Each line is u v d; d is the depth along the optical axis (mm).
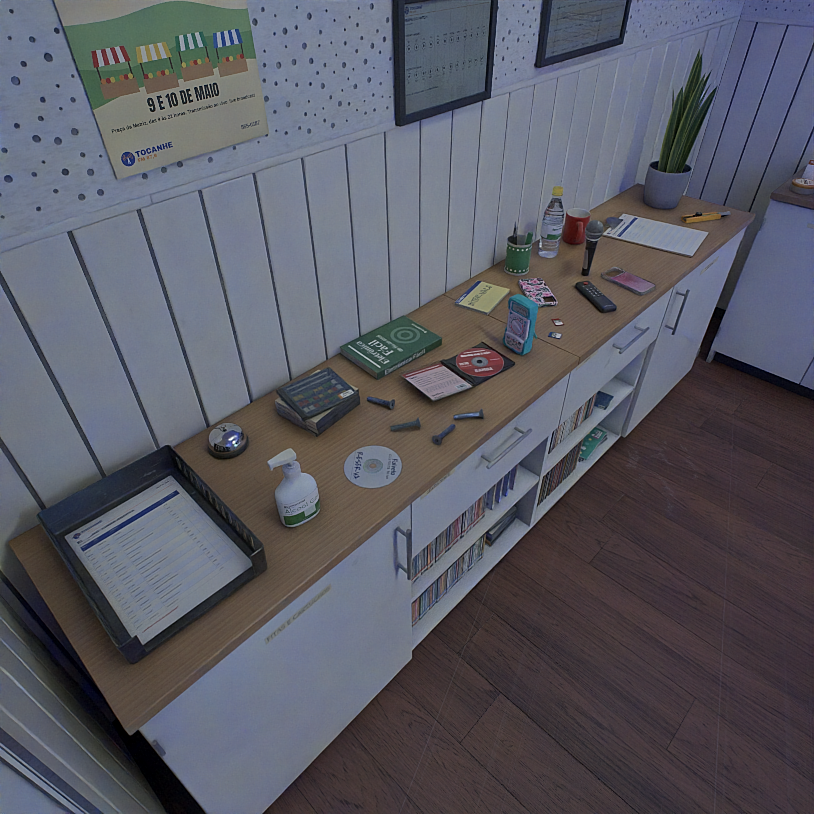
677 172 2102
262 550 970
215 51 945
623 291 1710
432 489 1216
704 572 1904
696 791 1438
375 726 1562
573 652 1708
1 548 1069
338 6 1071
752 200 2666
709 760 1489
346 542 1051
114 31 833
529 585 1877
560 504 2127
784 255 2302
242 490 1148
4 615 992
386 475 1171
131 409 1135
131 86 880
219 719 1012
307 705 1250
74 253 930
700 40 2210
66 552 1038
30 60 782
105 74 848
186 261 1078
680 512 2092
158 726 891
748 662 1679
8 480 1020
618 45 1816
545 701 1604
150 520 1089
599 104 1887
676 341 2160
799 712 1574
